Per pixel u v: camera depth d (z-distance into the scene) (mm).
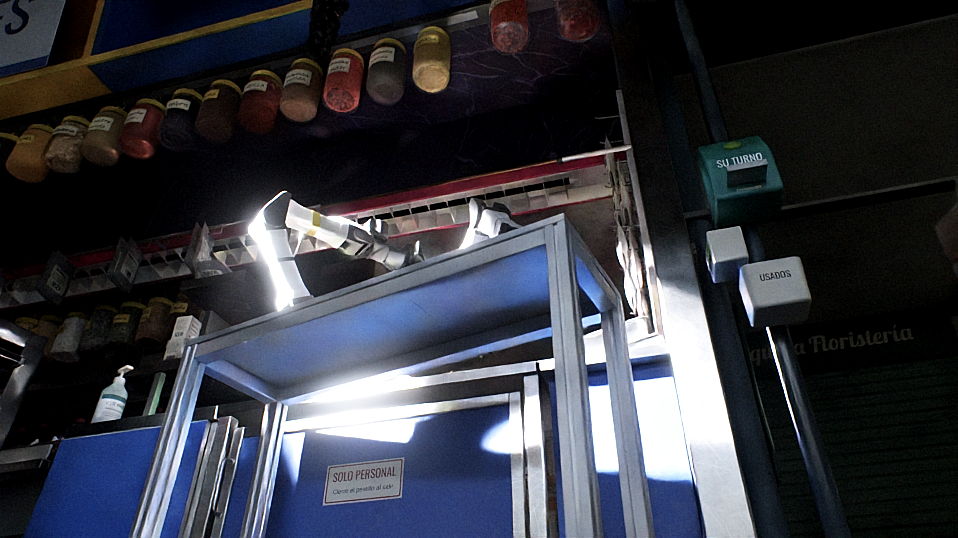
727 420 1439
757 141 1548
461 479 1574
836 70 2920
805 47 2699
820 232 3876
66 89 2786
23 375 1743
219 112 2480
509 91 2849
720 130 1694
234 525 1657
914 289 4414
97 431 1897
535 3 2464
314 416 1854
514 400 1646
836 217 3765
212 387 2395
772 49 2702
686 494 1435
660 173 1874
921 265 4183
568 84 2825
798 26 2617
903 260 4133
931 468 4064
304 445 1735
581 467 920
